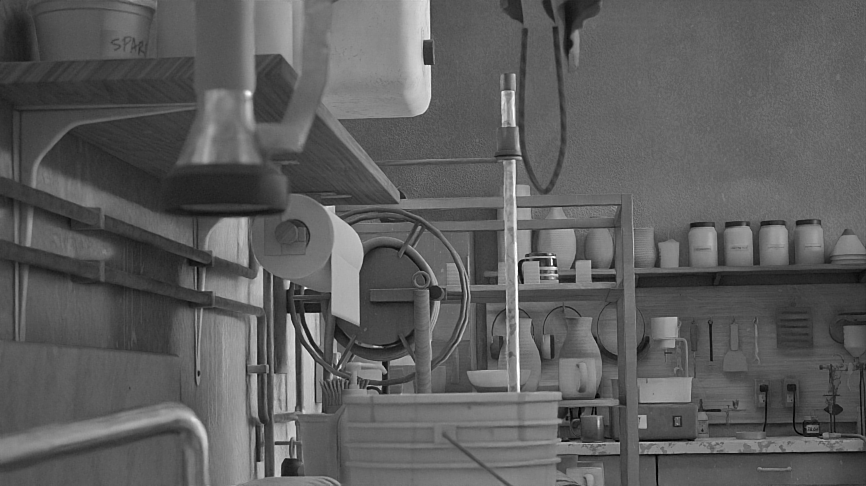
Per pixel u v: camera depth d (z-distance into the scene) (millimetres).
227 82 850
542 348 6254
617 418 5863
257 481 1805
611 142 6393
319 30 861
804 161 6330
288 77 1469
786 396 6204
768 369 6263
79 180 1779
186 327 2266
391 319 2901
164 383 1945
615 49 6421
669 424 5847
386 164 2952
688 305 6305
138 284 1895
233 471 2561
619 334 4261
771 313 6278
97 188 1848
